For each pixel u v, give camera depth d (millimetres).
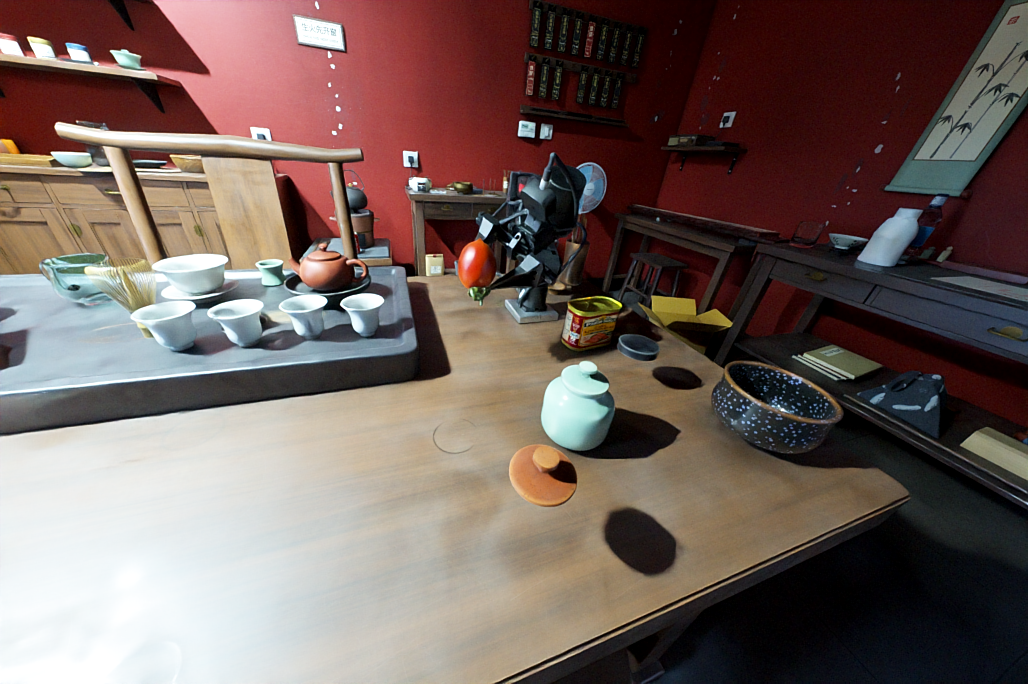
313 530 277
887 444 1432
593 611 241
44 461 314
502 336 605
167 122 1580
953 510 1156
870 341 1536
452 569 258
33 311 483
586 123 2203
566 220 504
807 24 1655
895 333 1456
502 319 669
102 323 468
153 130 1579
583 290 862
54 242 1395
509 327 639
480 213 514
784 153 1800
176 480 307
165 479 307
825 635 805
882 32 1413
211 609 225
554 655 218
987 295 898
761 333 1997
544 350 571
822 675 739
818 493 349
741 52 1965
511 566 264
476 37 1791
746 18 1923
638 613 242
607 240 2730
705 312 1951
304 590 239
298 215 1943
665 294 2435
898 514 1124
